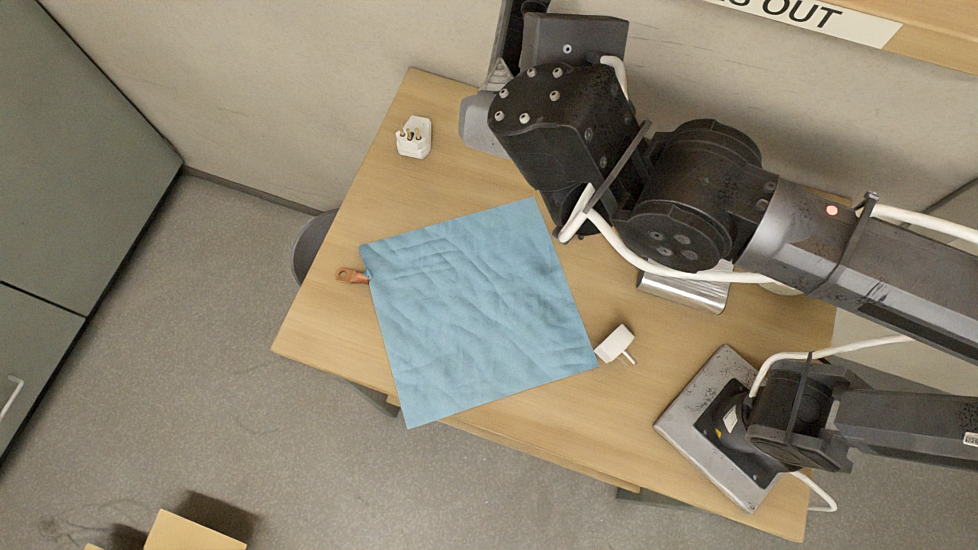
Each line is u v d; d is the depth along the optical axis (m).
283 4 0.834
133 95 1.310
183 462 1.414
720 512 0.652
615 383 0.700
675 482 0.662
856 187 0.774
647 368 0.707
